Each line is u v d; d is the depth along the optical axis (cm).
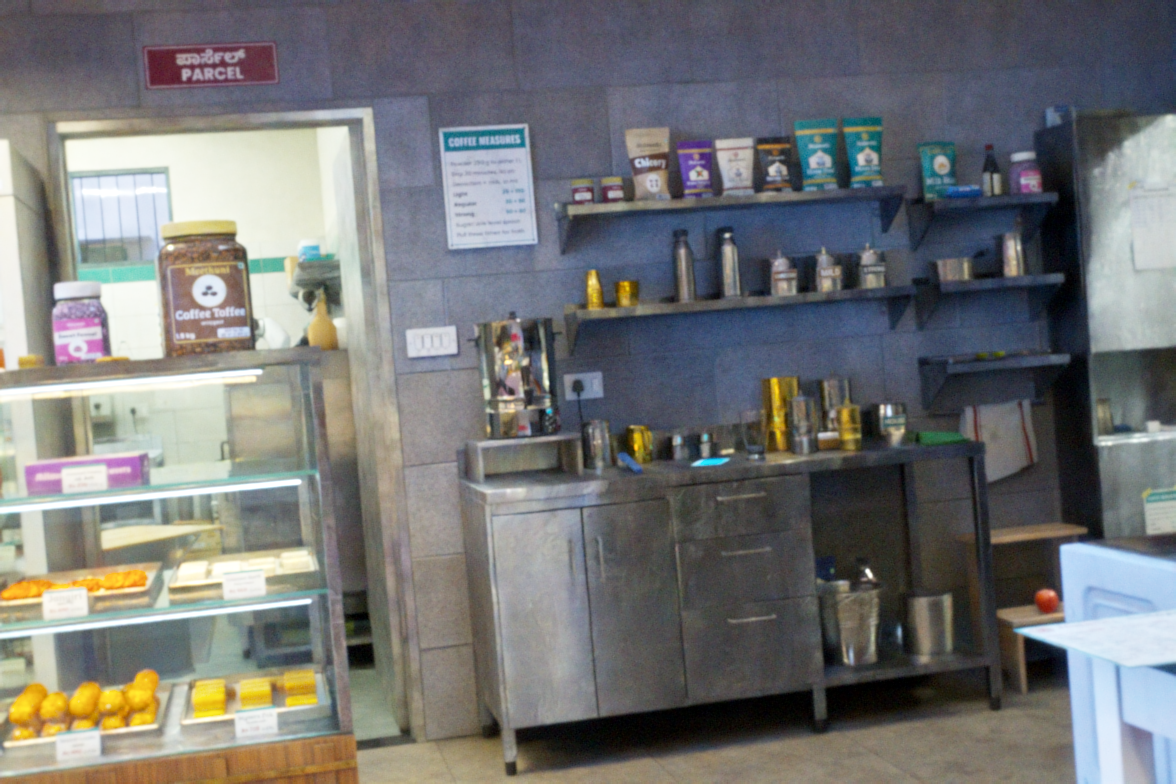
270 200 938.3
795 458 470.5
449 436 501.7
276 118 489.4
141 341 922.7
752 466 459.8
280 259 939.3
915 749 444.0
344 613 666.9
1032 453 538.1
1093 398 520.4
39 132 474.6
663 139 504.8
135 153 921.6
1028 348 542.2
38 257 452.2
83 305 271.0
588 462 496.2
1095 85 548.8
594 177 511.4
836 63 528.4
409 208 498.4
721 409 520.8
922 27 534.9
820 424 513.6
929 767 424.8
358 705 564.4
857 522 531.3
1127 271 520.5
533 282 507.1
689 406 518.4
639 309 492.4
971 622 540.3
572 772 449.7
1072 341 528.7
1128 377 551.0
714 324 520.0
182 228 276.0
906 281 534.3
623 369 513.6
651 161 501.8
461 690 503.1
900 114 533.4
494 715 464.2
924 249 535.6
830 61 528.0
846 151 529.4
